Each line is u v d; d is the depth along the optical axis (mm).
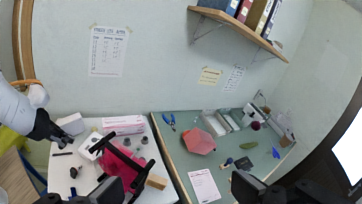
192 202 411
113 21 392
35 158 749
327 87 731
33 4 174
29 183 247
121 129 524
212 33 585
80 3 289
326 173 664
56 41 324
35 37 259
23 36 214
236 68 811
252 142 746
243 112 1074
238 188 77
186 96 795
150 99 701
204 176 517
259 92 1117
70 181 310
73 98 501
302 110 995
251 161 659
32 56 288
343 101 568
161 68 609
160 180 393
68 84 451
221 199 443
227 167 576
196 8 408
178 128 707
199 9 394
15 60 854
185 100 814
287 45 890
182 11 466
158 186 402
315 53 804
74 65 420
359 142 357
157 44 525
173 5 437
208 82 789
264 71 977
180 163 540
